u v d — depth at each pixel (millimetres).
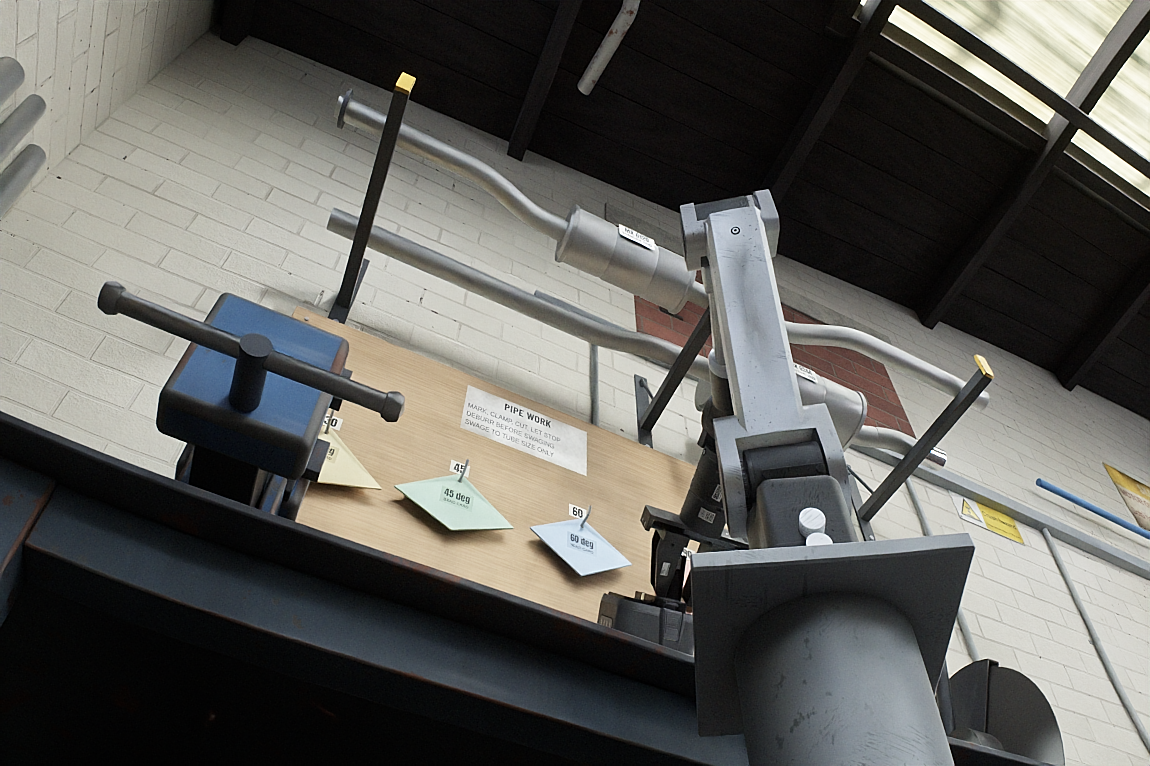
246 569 533
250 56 2467
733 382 637
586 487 1668
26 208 1598
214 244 1788
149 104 2051
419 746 677
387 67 2670
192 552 523
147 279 1622
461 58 2675
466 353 1915
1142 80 2951
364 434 1499
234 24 2429
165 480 511
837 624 444
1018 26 2802
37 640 617
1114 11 2786
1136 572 2728
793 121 2930
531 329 2108
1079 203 3260
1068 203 3256
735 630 484
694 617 479
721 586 461
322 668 529
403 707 553
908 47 2850
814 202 3144
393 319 1882
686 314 2548
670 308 1803
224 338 524
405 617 561
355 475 1391
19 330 1387
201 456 559
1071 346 3758
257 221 1913
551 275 2351
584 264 1735
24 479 495
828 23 2666
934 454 2069
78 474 506
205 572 518
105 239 1644
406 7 2560
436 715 557
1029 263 3429
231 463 562
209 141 2054
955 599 463
